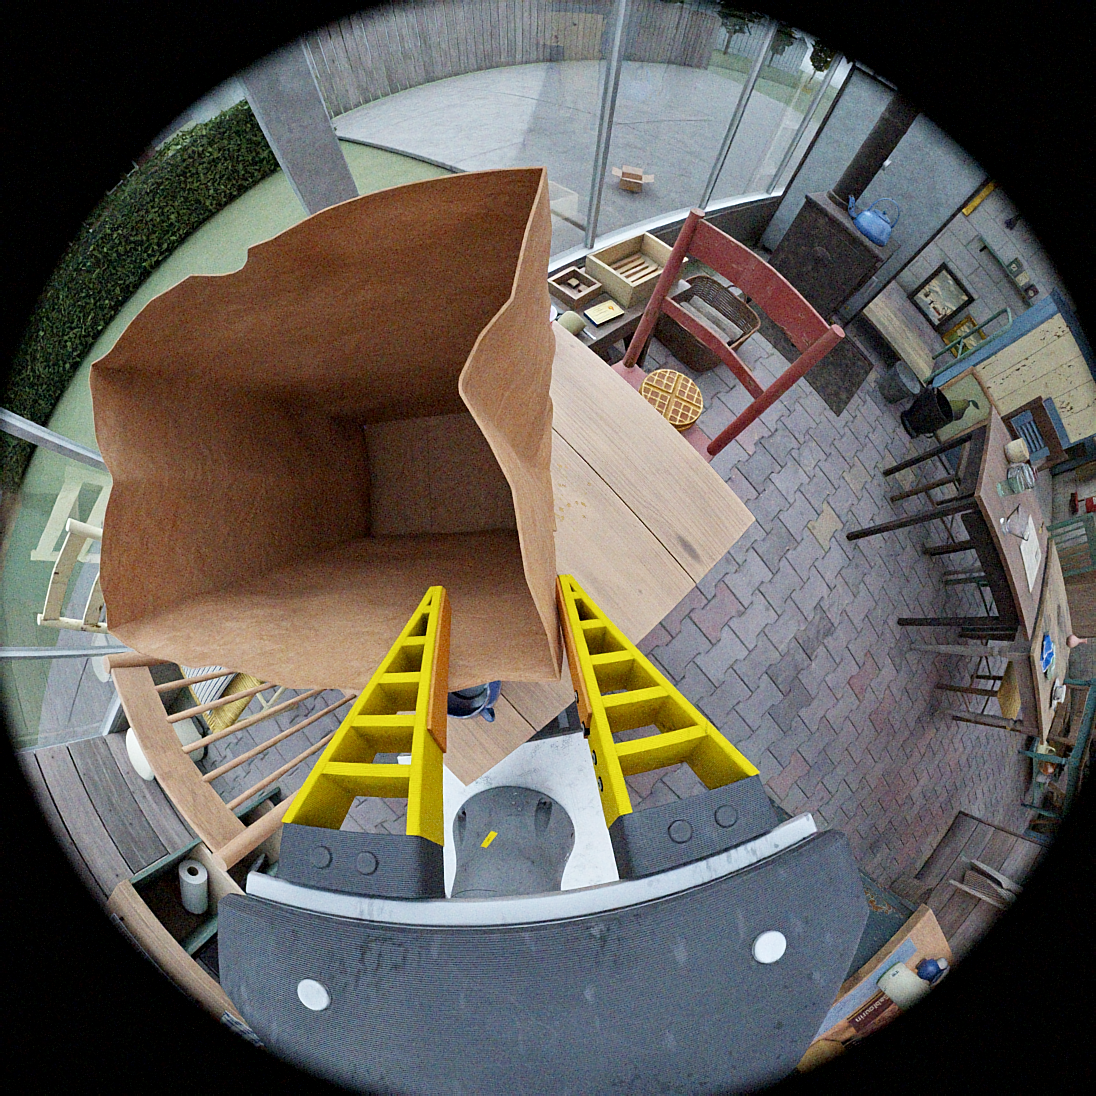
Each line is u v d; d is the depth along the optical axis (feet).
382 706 0.260
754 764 3.899
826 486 4.499
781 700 4.053
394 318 0.528
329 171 1.035
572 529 1.734
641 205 5.325
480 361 0.314
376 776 0.190
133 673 0.945
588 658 0.278
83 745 1.735
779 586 4.251
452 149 5.688
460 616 0.499
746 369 2.072
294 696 3.807
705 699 4.015
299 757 1.601
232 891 1.815
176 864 1.703
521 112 6.298
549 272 3.432
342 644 0.405
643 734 3.935
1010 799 3.604
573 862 1.827
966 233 2.762
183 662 0.327
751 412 2.223
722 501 1.787
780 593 4.239
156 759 0.821
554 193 5.291
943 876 2.786
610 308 3.113
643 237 3.100
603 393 1.849
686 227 1.557
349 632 0.432
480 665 0.347
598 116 6.386
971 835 2.954
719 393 4.629
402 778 0.195
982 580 3.508
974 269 3.273
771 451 4.525
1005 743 3.911
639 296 3.109
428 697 0.247
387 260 0.350
